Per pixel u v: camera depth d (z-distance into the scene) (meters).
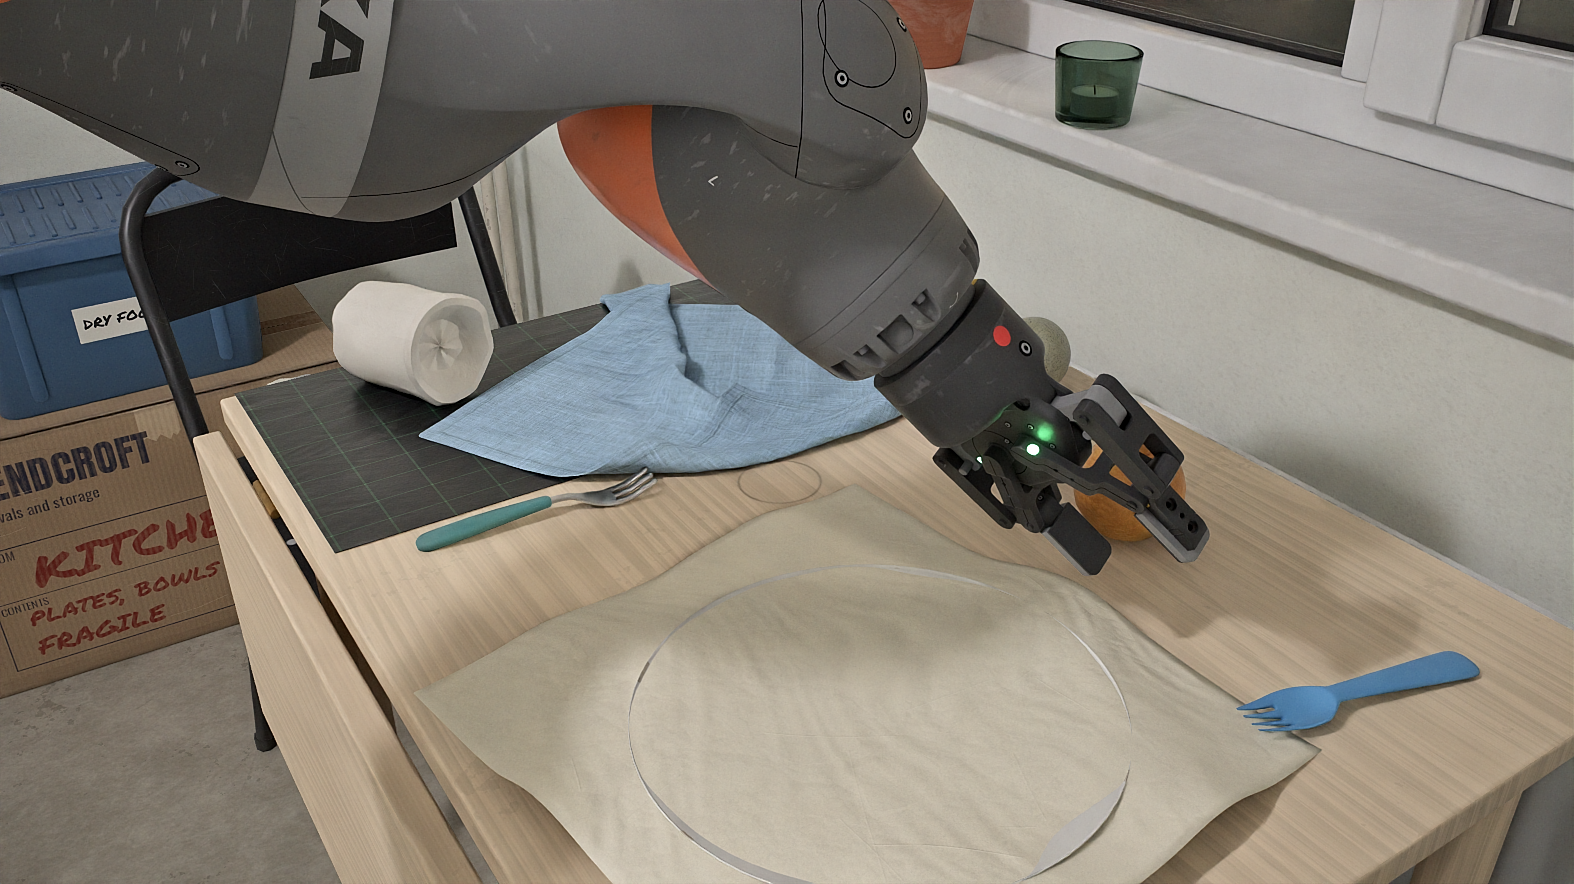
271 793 1.696
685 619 0.764
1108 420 0.608
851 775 0.658
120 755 1.758
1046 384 0.635
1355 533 0.876
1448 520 0.941
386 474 0.945
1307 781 0.678
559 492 0.926
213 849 1.615
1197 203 1.015
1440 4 0.945
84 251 1.683
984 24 1.380
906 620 0.763
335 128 0.490
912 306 0.605
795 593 0.783
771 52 0.529
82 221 1.743
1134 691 0.708
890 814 0.633
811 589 0.787
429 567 0.847
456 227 2.335
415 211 0.540
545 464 0.954
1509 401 0.878
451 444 0.980
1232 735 0.699
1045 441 0.645
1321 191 0.968
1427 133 1.003
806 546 0.836
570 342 1.132
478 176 0.534
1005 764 0.663
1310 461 1.029
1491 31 0.956
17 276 1.668
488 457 0.963
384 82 0.488
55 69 0.438
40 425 1.742
